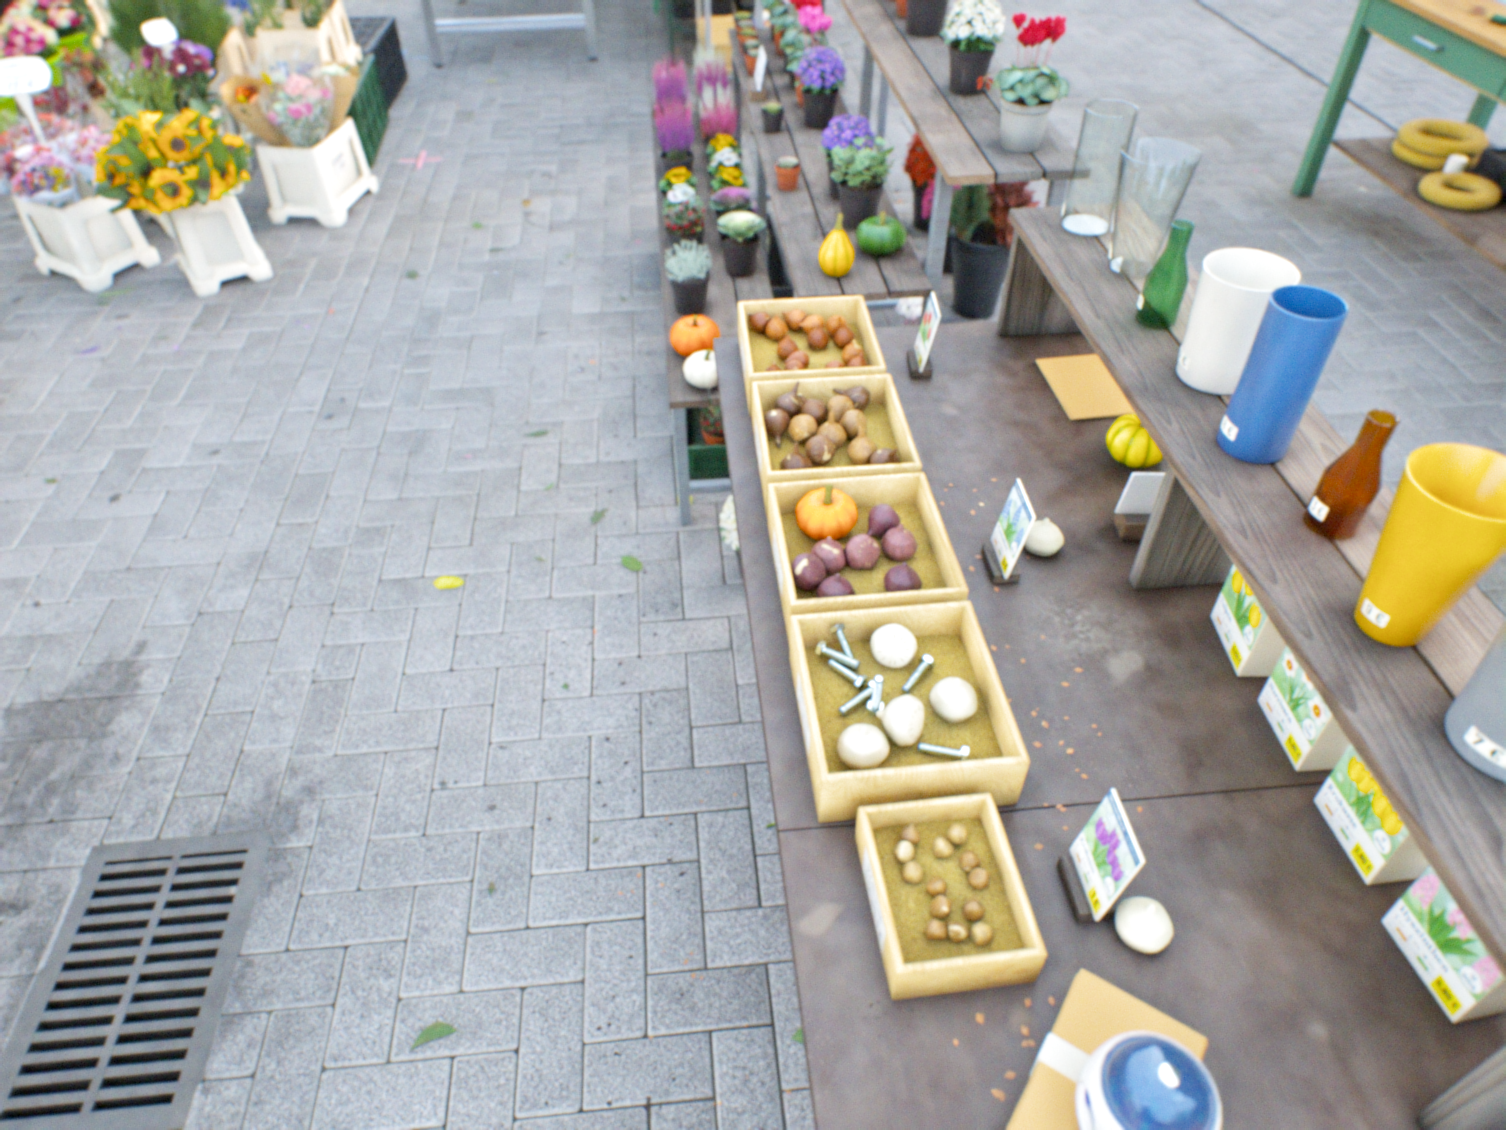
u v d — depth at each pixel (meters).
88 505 2.803
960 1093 0.948
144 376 3.283
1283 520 1.176
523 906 1.910
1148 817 1.164
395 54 5.214
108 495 2.834
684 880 1.948
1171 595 1.426
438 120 4.955
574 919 1.892
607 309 3.570
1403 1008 1.001
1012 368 1.862
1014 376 1.842
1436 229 3.959
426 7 5.335
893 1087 0.953
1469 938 0.955
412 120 4.953
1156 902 1.049
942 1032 0.989
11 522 2.753
